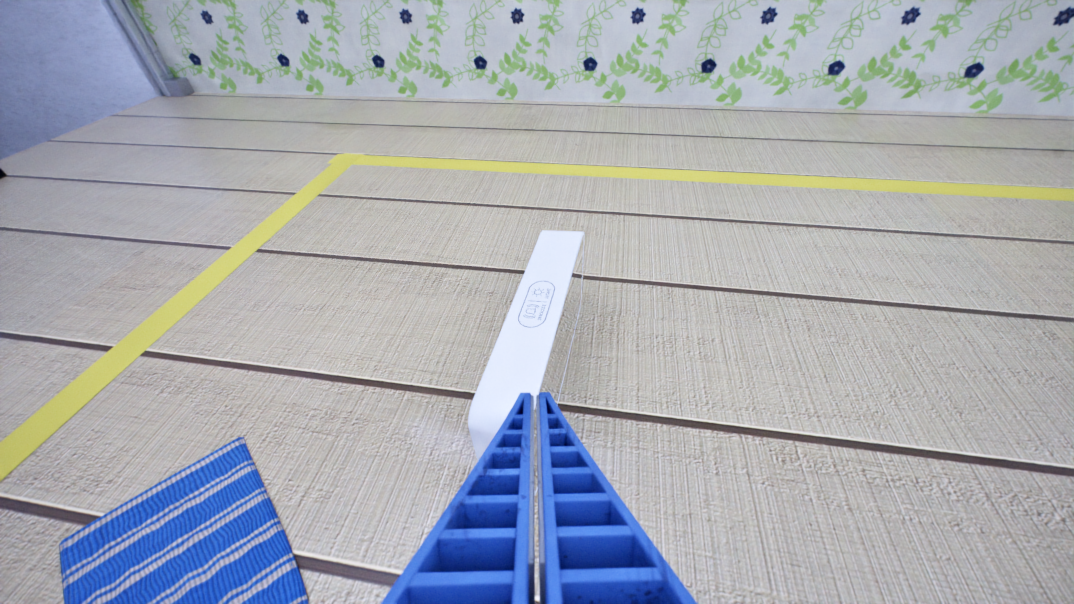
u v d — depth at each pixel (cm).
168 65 78.5
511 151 57.1
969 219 42.3
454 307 35.0
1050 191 45.7
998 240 39.6
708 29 61.2
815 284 35.8
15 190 53.0
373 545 22.0
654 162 53.5
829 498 23.1
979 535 21.5
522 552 7.6
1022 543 21.2
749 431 26.1
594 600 7.1
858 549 21.2
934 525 21.9
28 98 103.5
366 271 38.9
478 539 8.1
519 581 7.0
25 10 88.7
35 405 29.0
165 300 36.7
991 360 29.5
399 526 22.7
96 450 26.4
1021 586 19.9
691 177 50.3
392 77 73.2
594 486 10.2
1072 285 34.8
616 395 28.3
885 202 45.0
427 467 25.0
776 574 20.6
